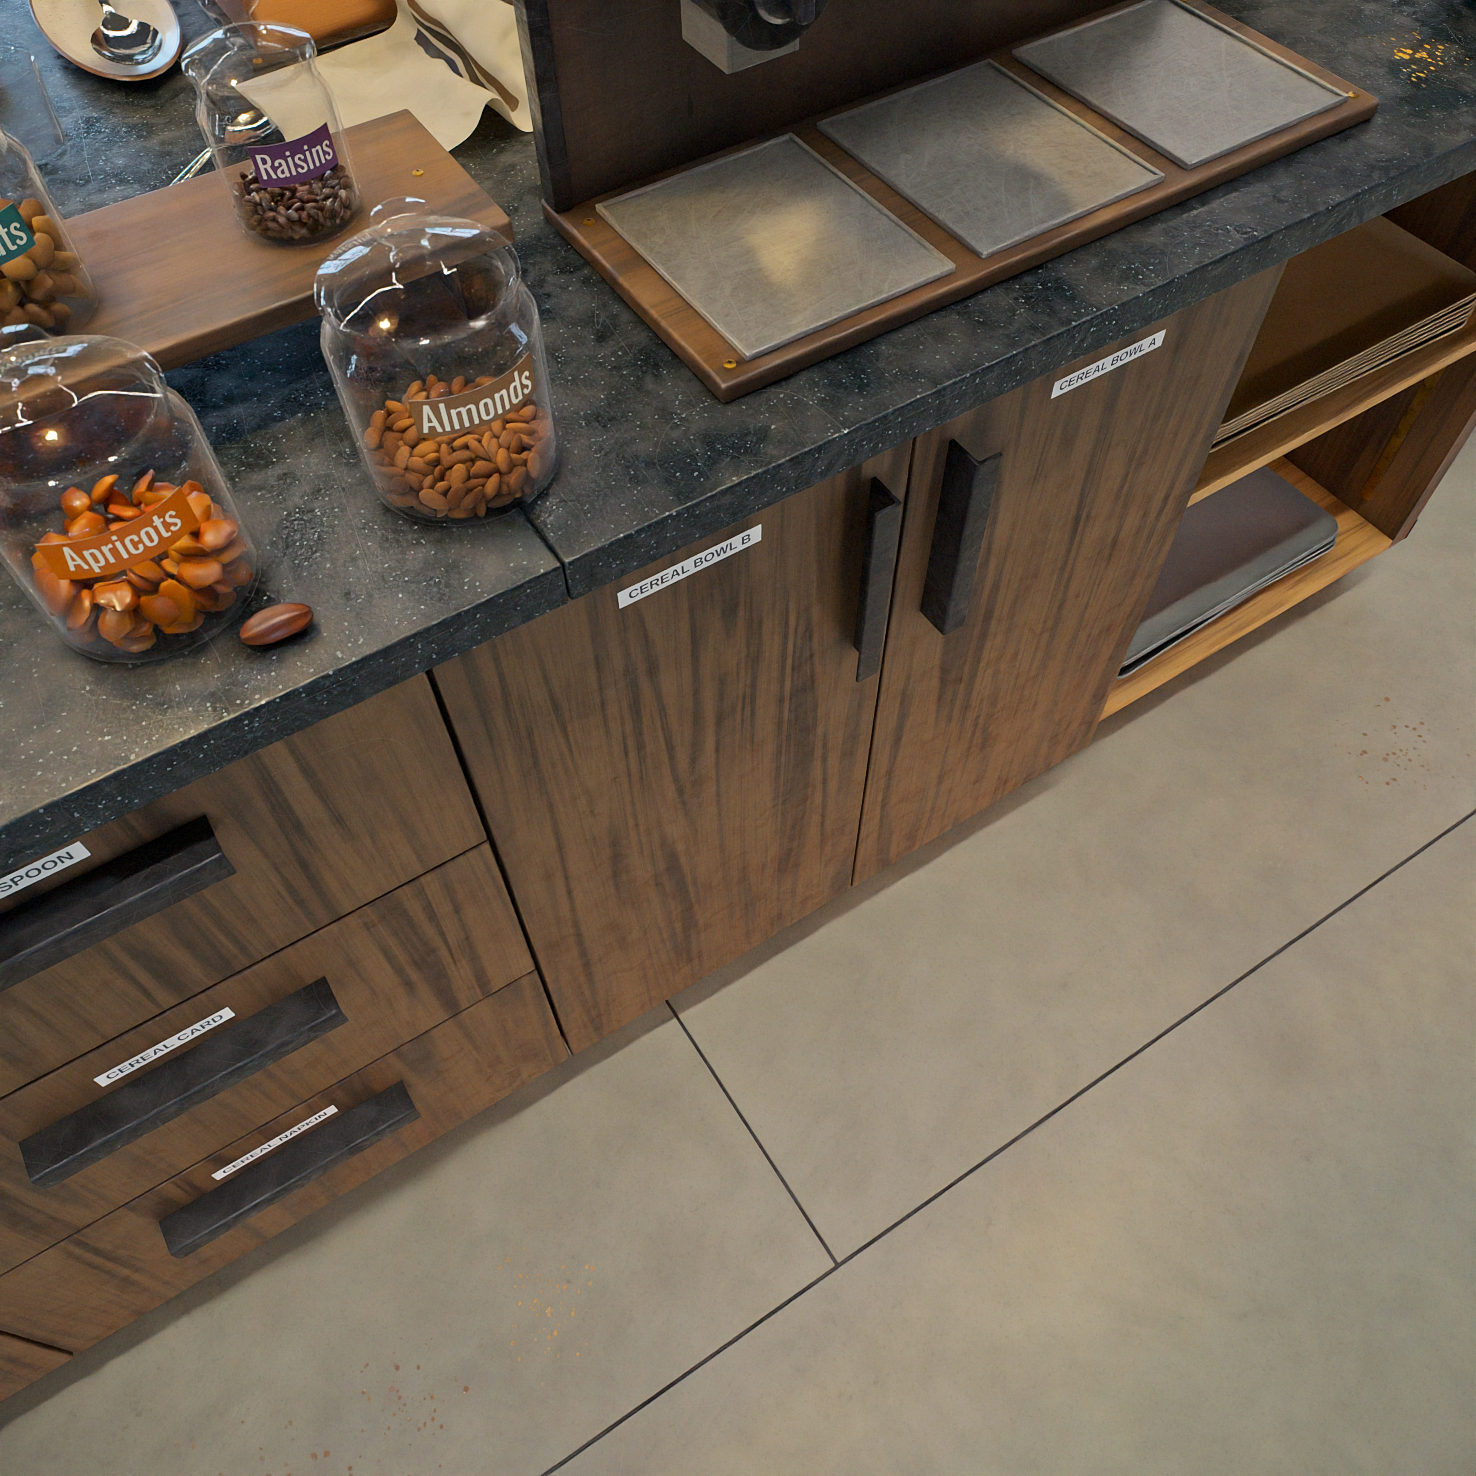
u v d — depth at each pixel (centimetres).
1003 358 82.8
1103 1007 150.8
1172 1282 133.0
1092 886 160.2
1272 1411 125.9
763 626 95.5
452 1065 121.1
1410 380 141.5
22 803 63.8
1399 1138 141.3
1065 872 161.4
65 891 72.4
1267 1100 144.0
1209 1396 126.8
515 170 96.3
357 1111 115.3
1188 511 176.9
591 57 83.2
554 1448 124.9
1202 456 117.4
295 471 77.5
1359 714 175.1
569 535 74.0
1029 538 109.6
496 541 73.8
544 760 91.8
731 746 106.4
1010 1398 126.9
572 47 82.0
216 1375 129.1
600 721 92.2
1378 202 95.6
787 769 115.7
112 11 106.0
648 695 93.4
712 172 92.5
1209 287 90.7
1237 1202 137.6
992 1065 146.9
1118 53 101.6
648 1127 143.2
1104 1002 151.1
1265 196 92.9
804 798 122.4
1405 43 105.4
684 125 91.1
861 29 93.7
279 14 104.5
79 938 71.8
